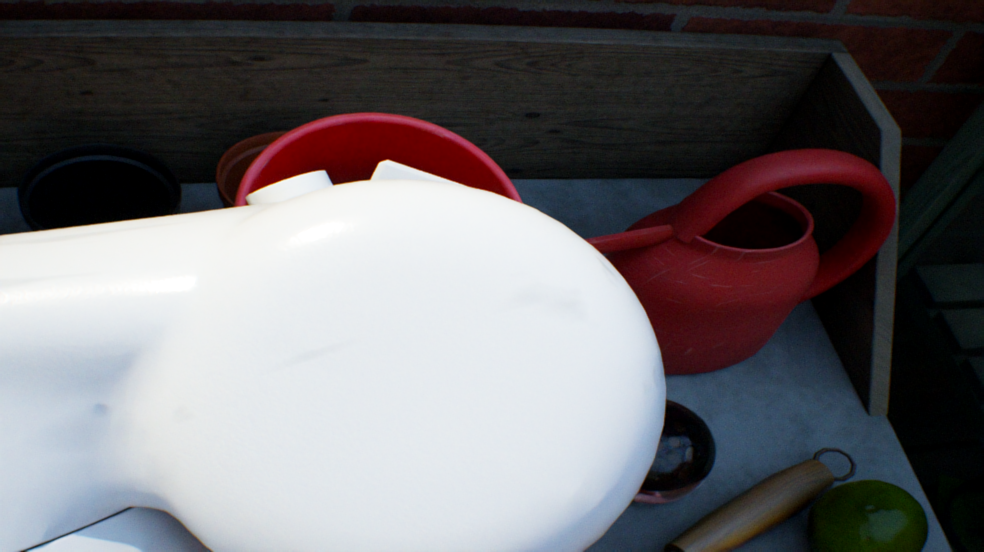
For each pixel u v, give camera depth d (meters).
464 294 0.169
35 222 0.714
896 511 0.714
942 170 0.986
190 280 0.170
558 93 0.860
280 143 0.469
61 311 0.166
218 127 0.823
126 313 0.167
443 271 0.169
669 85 0.874
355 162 0.510
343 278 0.167
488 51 0.809
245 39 0.757
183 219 0.186
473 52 0.807
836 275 0.848
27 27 0.720
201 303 0.168
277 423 0.166
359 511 0.167
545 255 0.173
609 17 0.844
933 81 0.976
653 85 0.871
